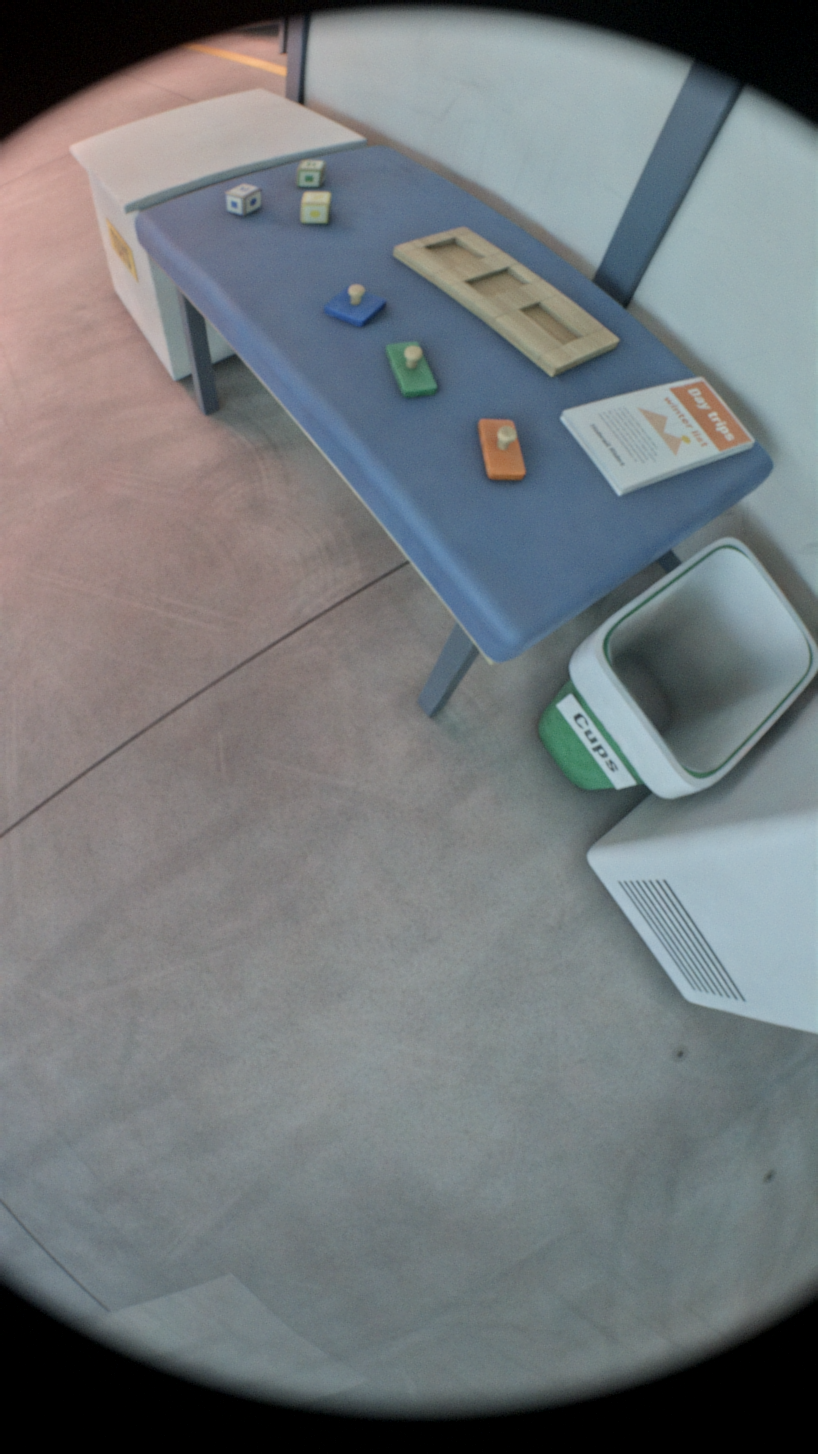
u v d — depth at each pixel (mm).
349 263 572
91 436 958
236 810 843
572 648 972
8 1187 619
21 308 1025
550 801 907
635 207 543
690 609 814
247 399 1014
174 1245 647
